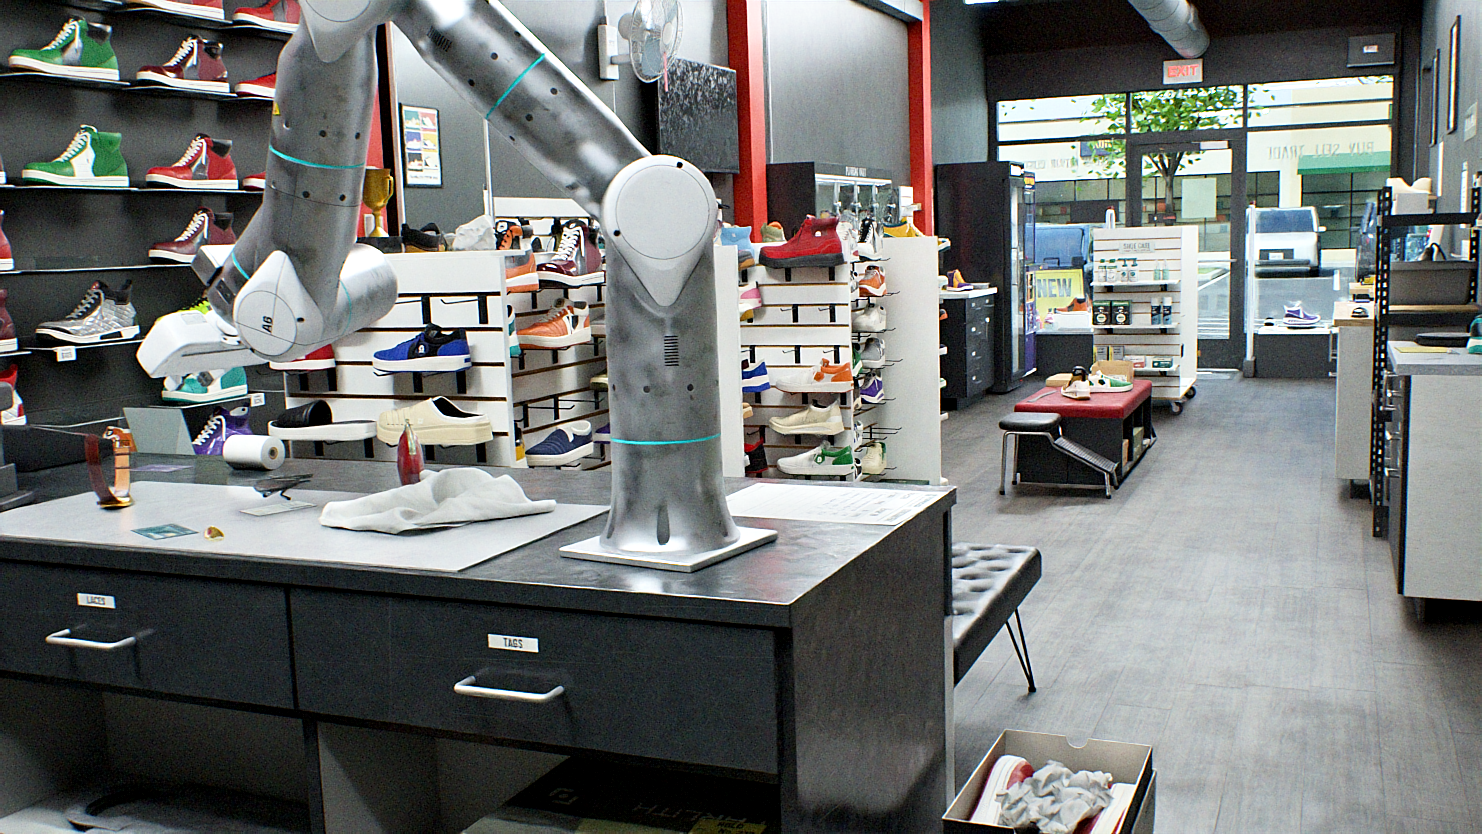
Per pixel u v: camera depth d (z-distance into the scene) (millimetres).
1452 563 4617
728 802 1543
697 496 1492
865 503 1772
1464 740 3645
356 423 3082
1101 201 13104
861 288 5735
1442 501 4603
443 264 2988
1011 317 11443
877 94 10084
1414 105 11971
